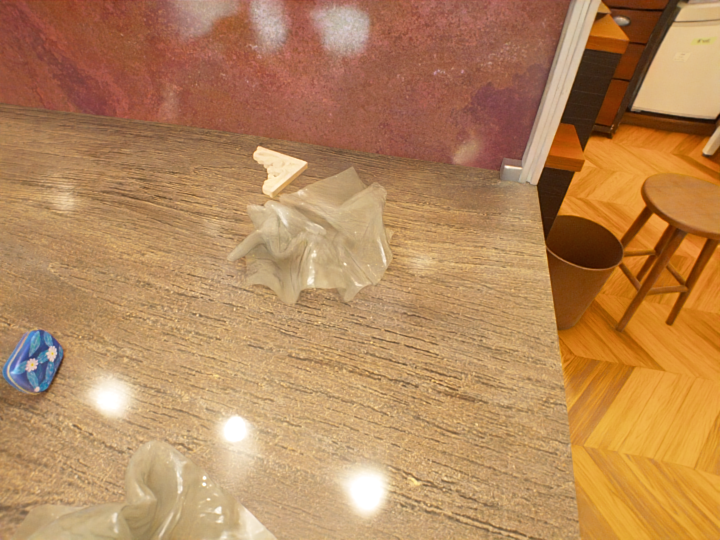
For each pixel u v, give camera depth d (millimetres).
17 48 808
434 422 436
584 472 1124
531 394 461
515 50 638
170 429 420
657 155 2339
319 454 409
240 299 540
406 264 594
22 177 710
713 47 2215
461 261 603
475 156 763
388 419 436
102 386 449
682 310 1539
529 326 526
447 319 529
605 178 2141
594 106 933
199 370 467
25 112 874
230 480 389
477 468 405
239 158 769
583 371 1347
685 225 1163
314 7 657
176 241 610
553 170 1051
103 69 799
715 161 2322
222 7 684
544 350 502
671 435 1201
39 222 630
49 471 385
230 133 831
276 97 768
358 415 438
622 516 1049
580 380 1324
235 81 764
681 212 1197
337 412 439
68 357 471
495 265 599
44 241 601
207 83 777
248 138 820
